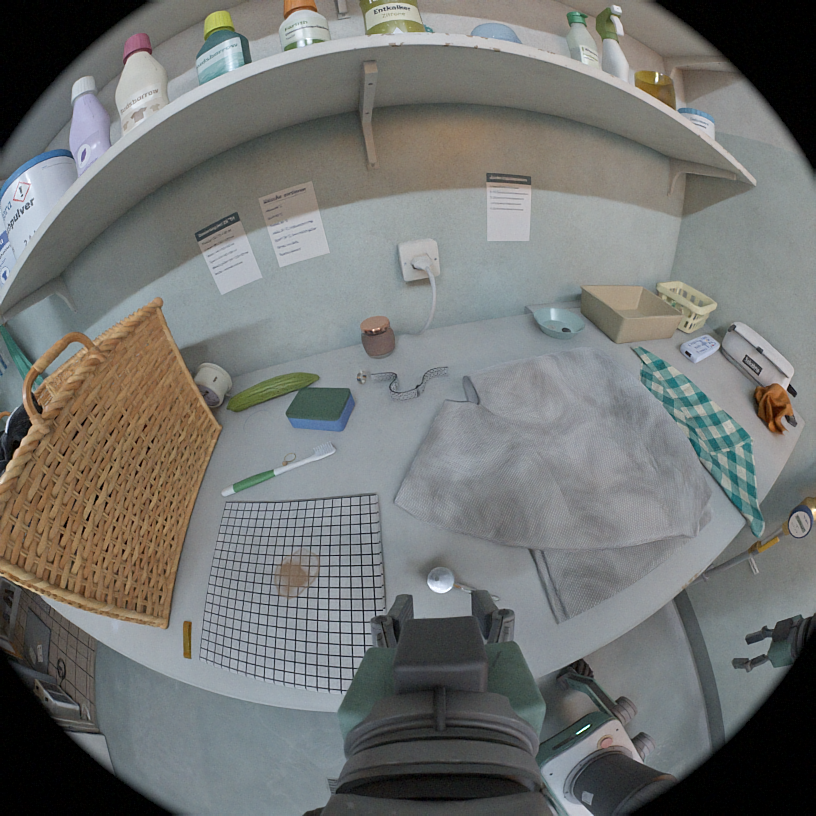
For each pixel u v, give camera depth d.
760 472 0.177
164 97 0.120
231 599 0.222
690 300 0.520
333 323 0.579
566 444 0.302
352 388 0.470
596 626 0.161
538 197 0.434
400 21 0.116
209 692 0.550
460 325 0.575
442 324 0.623
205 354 0.560
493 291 0.581
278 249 0.447
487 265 0.537
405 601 0.170
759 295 0.261
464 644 0.070
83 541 0.124
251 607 0.217
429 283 0.551
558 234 0.493
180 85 0.157
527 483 0.278
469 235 0.488
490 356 0.481
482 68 0.159
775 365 0.217
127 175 0.165
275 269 0.473
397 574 0.244
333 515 0.295
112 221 0.277
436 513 0.280
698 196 0.330
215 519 0.308
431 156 0.372
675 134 0.166
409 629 0.084
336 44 0.105
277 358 0.610
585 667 0.499
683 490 0.202
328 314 0.563
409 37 0.106
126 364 0.228
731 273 0.334
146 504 0.233
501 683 0.061
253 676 0.157
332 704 0.145
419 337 0.560
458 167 0.390
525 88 0.202
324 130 0.312
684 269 0.503
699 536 0.176
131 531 0.196
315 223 0.429
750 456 0.202
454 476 0.309
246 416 0.459
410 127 0.329
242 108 0.170
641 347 0.426
